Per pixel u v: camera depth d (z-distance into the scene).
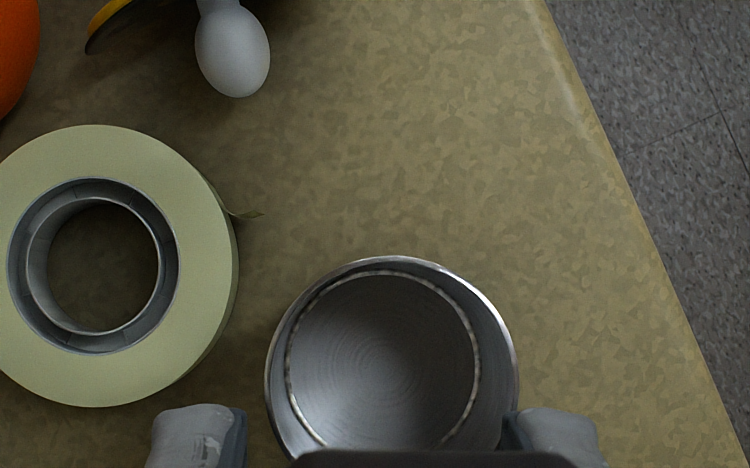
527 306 0.304
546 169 0.305
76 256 0.302
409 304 0.267
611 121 1.232
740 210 1.232
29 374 0.282
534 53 0.306
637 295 0.305
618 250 0.305
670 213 1.231
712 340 1.228
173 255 0.292
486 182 0.305
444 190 0.304
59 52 0.304
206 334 0.283
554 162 0.305
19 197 0.283
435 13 0.306
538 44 0.306
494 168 0.305
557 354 0.304
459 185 0.305
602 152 0.306
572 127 0.305
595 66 1.234
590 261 0.305
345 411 0.267
